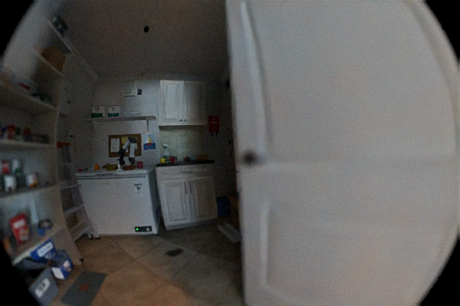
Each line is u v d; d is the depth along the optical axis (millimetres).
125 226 1266
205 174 1762
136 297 536
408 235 144
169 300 578
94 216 1123
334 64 296
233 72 618
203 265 980
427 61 97
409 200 160
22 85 333
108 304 397
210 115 2419
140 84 1977
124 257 927
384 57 185
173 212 1579
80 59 1076
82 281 469
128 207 1307
